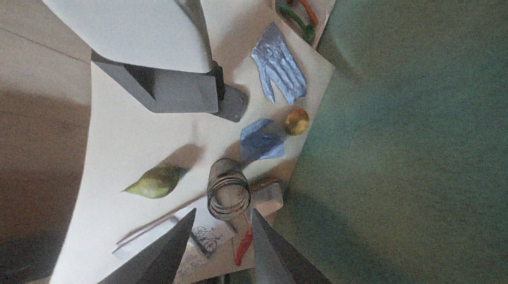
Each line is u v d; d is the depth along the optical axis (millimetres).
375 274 177
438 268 145
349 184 219
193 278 327
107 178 208
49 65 701
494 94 145
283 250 61
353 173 218
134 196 228
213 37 206
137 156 213
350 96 258
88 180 202
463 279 137
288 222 331
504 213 129
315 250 250
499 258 128
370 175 197
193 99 105
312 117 326
